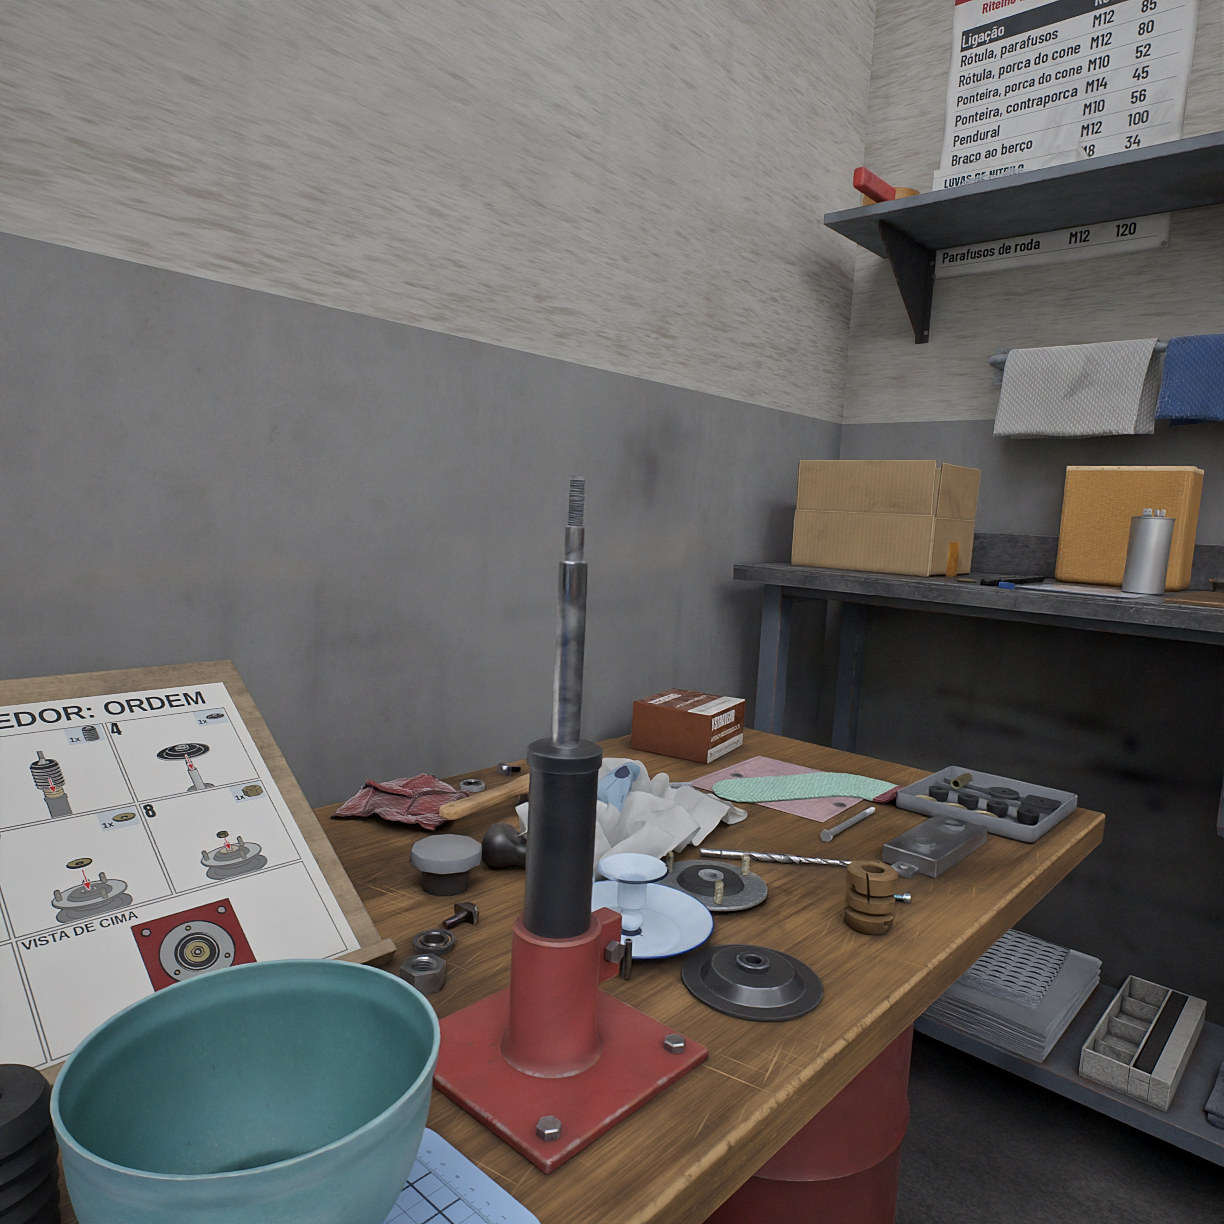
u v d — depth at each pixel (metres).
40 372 0.804
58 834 0.632
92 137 0.813
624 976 0.678
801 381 1.778
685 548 1.557
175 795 0.703
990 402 1.710
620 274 1.352
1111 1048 1.340
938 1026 1.436
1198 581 1.486
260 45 0.914
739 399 1.625
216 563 0.944
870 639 1.906
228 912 0.649
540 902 0.547
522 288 1.212
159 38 0.844
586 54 1.248
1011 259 1.668
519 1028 0.556
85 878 0.618
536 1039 0.549
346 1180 0.349
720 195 1.512
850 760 1.346
